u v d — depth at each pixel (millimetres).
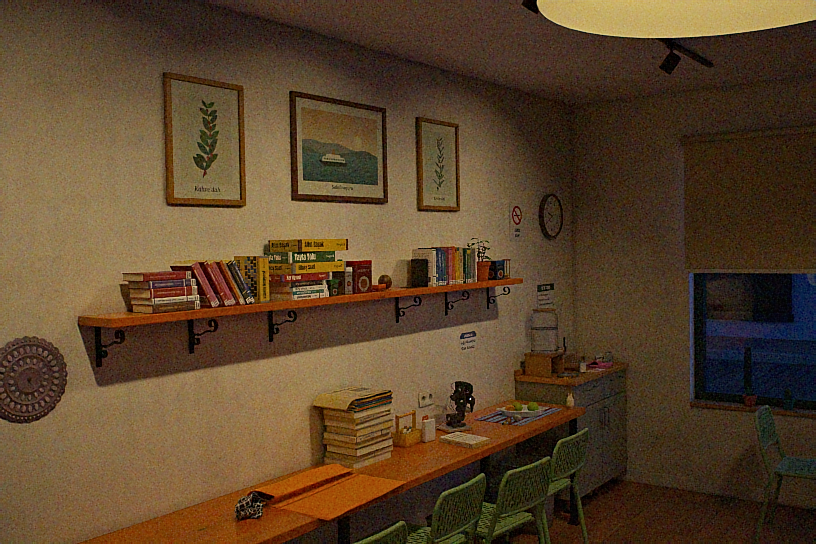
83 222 2955
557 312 6039
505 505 3736
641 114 5879
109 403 3043
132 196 3122
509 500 3754
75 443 2930
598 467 5588
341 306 4100
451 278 4527
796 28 3979
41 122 2822
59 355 2871
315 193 3929
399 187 4483
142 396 3160
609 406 5734
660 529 5011
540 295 5814
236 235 3544
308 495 3440
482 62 4656
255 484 3635
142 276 2954
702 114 5615
